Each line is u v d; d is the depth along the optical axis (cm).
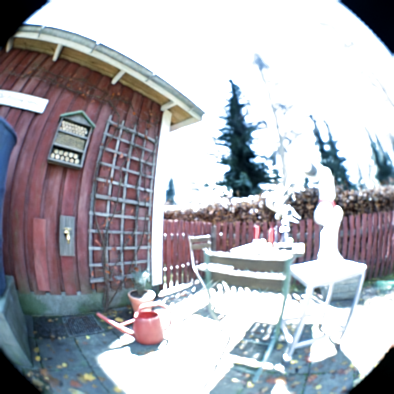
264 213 287.2
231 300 86.8
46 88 76.7
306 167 85.0
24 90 55.4
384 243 93.5
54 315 74.6
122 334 87.1
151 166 190.5
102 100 134.6
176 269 209.0
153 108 192.9
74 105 107.7
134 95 167.1
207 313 139.3
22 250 67.6
